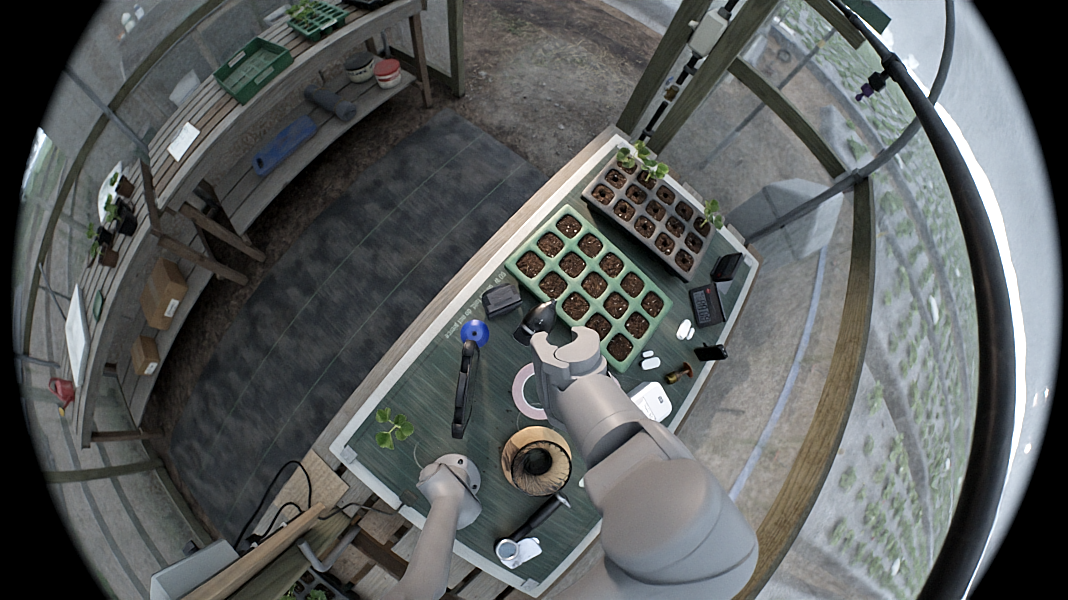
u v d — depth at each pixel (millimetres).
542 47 1980
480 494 564
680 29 693
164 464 860
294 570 285
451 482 455
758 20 416
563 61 1966
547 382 324
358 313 1362
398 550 525
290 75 780
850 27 251
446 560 258
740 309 790
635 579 100
